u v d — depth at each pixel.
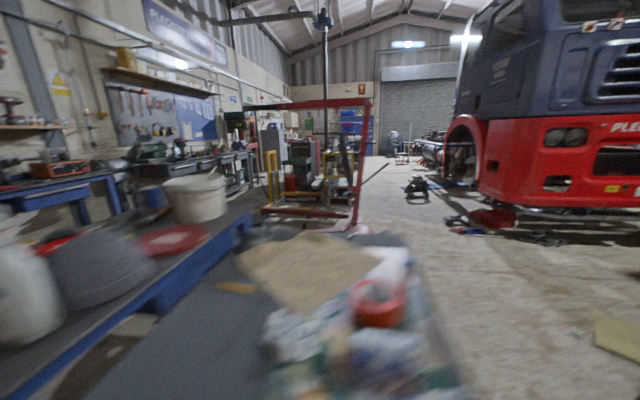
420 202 4.040
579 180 2.312
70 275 0.474
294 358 0.447
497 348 1.362
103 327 0.489
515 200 2.515
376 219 3.354
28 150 2.191
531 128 2.316
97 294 0.489
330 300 0.599
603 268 2.064
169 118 3.821
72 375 1.292
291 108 2.547
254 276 0.710
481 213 3.075
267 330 0.505
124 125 3.031
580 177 2.304
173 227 0.870
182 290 0.798
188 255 0.696
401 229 2.997
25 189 1.796
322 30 5.497
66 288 0.473
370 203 4.080
